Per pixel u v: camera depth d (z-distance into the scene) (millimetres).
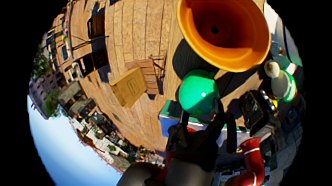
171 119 427
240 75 173
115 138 7906
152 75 643
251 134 130
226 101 250
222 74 199
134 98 603
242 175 174
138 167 185
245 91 193
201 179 60
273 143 579
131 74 543
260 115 111
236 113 263
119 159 5837
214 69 200
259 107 121
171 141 160
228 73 189
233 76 187
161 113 449
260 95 130
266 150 686
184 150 120
